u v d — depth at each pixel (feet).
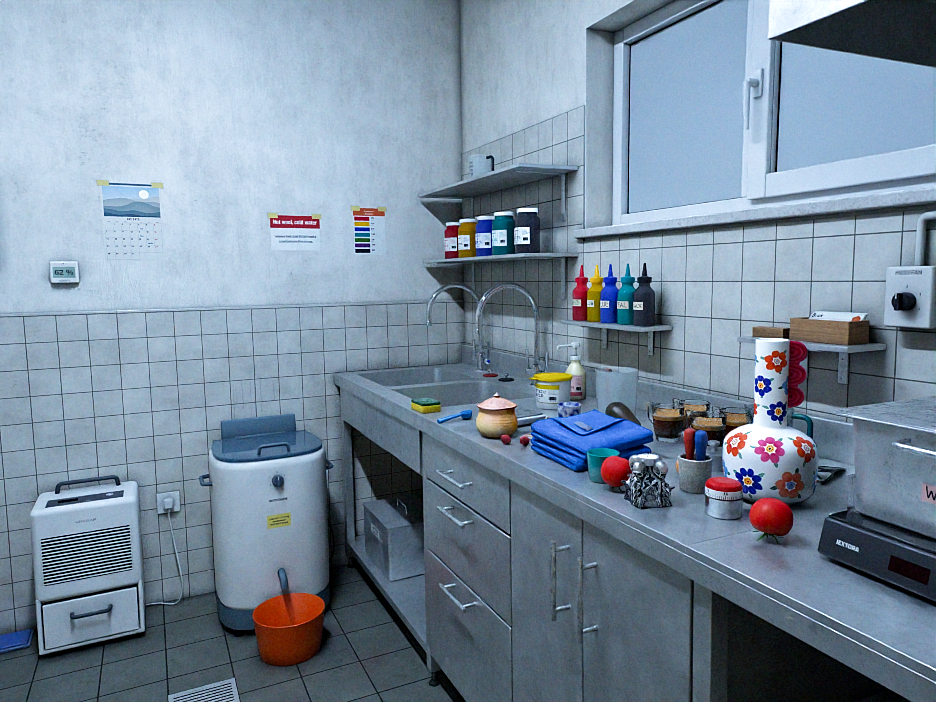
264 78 9.202
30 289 8.267
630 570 3.998
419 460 7.045
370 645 8.035
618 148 7.709
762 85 5.824
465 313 10.736
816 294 5.114
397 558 8.739
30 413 8.363
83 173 8.398
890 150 5.011
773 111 5.829
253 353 9.431
